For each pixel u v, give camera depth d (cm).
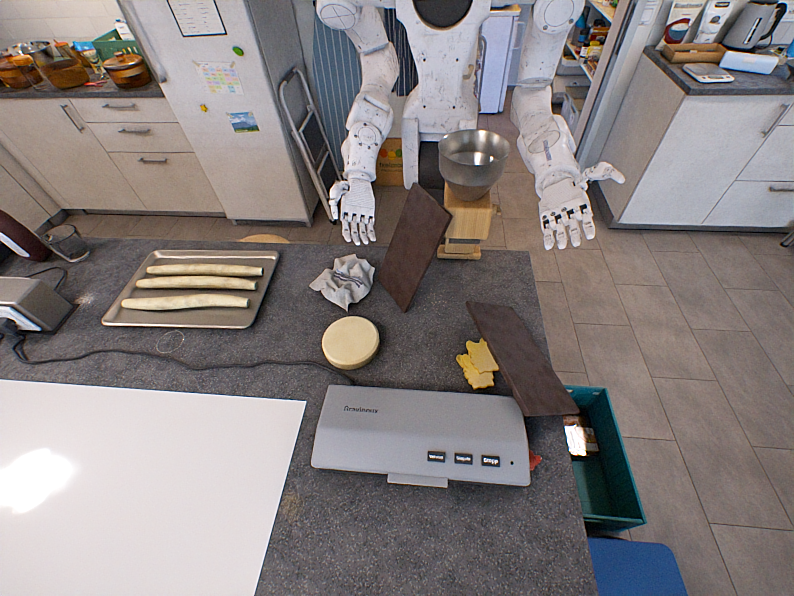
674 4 186.7
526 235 240.5
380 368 78.9
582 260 223.4
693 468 145.3
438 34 76.3
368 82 90.6
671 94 180.9
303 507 62.1
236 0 154.6
